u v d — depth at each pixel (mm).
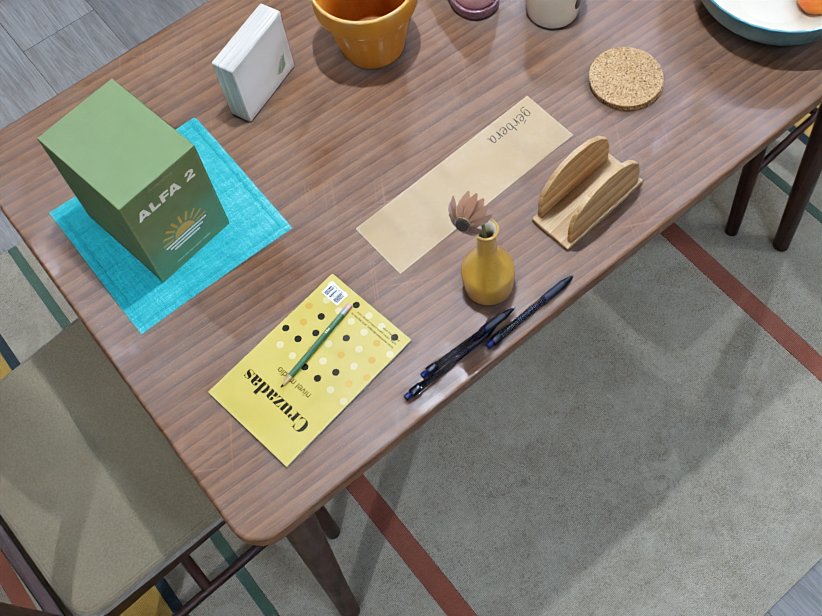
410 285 1342
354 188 1416
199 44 1547
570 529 1927
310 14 1565
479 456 2000
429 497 1967
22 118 1497
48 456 1553
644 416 2023
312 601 1886
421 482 1981
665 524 1923
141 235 1265
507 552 1912
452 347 1298
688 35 1514
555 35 1525
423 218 1388
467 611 1866
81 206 1420
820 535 1901
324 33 1546
